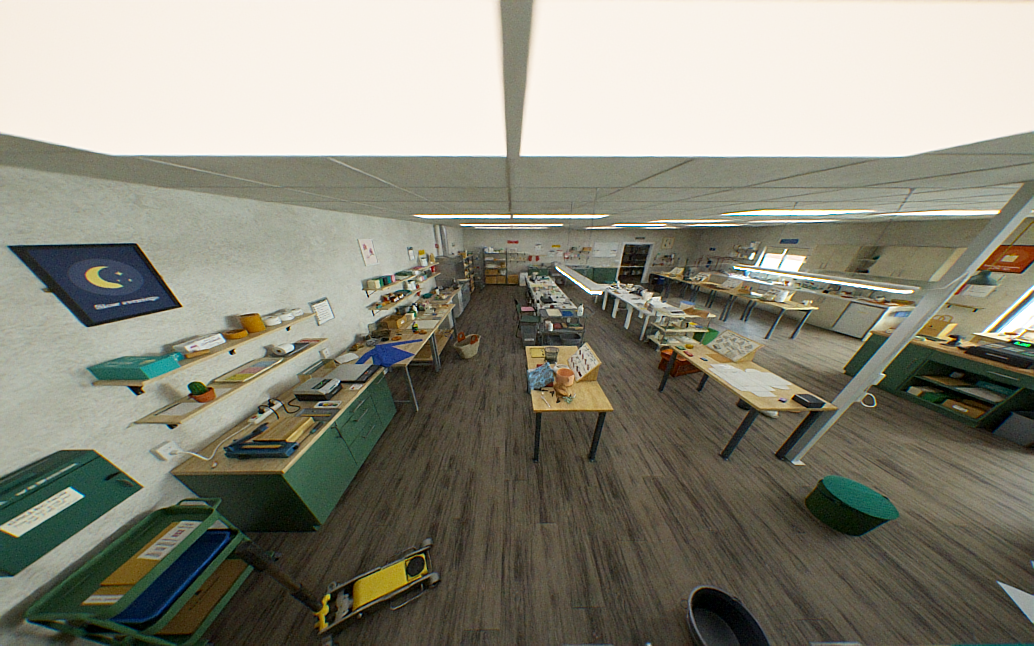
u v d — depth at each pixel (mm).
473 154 768
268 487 1457
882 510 1607
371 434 2291
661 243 9930
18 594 953
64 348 1054
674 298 8097
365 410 2150
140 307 1263
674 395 3199
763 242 7370
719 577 1499
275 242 2000
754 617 1217
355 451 2056
